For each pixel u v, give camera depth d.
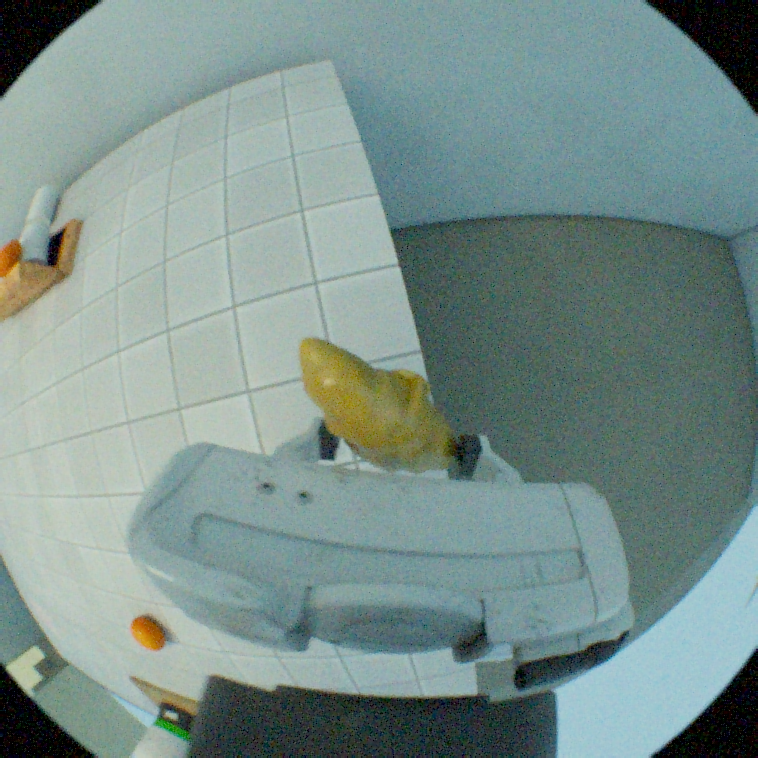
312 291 0.294
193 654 0.287
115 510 0.291
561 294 1.160
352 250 0.295
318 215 0.296
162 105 0.300
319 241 0.295
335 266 0.295
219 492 0.106
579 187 0.894
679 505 1.141
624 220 1.167
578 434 1.151
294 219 0.296
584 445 1.151
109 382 0.294
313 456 0.162
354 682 0.287
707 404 1.149
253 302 0.294
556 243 1.164
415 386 0.144
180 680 0.286
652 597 1.129
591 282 1.161
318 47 0.297
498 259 1.163
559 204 1.055
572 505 0.111
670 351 1.155
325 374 0.127
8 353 0.296
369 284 0.294
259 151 0.297
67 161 0.263
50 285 0.290
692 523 1.137
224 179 0.297
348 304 0.294
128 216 0.297
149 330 0.294
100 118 0.229
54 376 0.294
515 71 0.365
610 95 0.347
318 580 0.082
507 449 1.152
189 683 0.286
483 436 0.169
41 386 0.294
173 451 0.292
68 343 0.295
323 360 0.126
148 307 0.295
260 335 0.294
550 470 1.150
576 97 0.404
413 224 1.149
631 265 1.162
